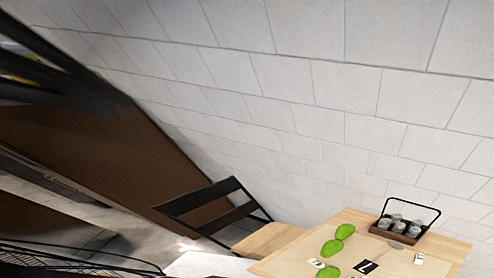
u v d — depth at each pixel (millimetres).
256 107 578
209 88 584
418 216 740
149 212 1109
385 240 654
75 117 713
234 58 471
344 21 336
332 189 806
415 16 298
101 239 1353
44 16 588
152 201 1082
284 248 598
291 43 395
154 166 983
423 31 309
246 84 522
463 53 313
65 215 1179
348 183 729
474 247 776
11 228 984
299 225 1368
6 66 85
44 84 94
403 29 316
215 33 436
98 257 1301
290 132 616
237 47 445
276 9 357
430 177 556
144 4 441
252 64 468
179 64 550
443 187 570
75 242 1219
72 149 757
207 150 928
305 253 589
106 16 506
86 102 105
